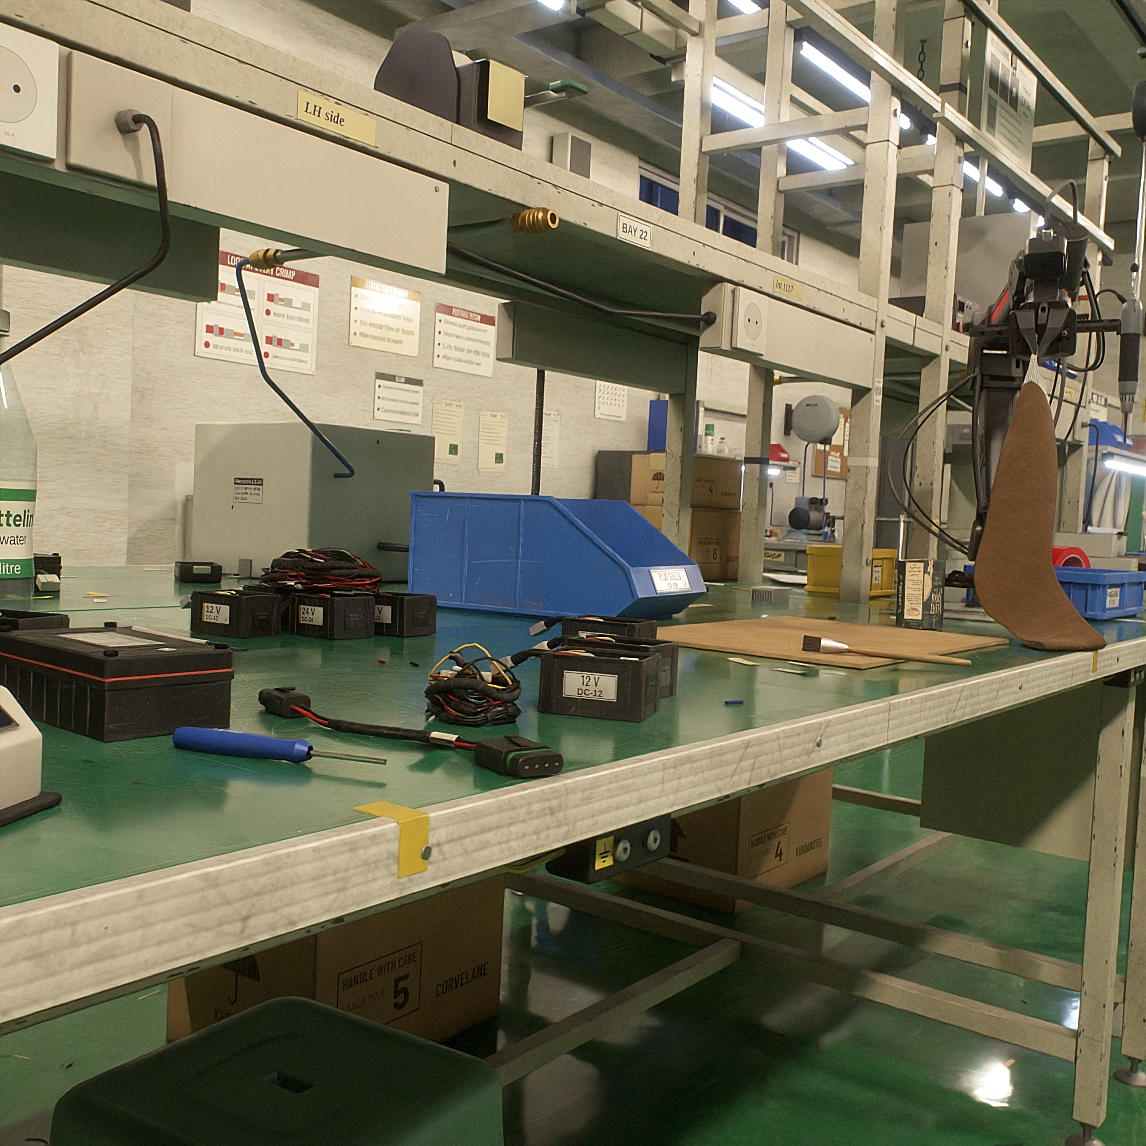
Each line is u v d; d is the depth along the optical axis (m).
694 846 2.871
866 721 0.877
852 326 1.950
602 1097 1.908
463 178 1.198
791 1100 1.929
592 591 1.418
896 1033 2.203
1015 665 1.196
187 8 0.949
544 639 1.225
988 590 1.401
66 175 0.874
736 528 2.573
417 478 1.997
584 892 2.395
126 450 4.077
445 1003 2.074
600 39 6.179
